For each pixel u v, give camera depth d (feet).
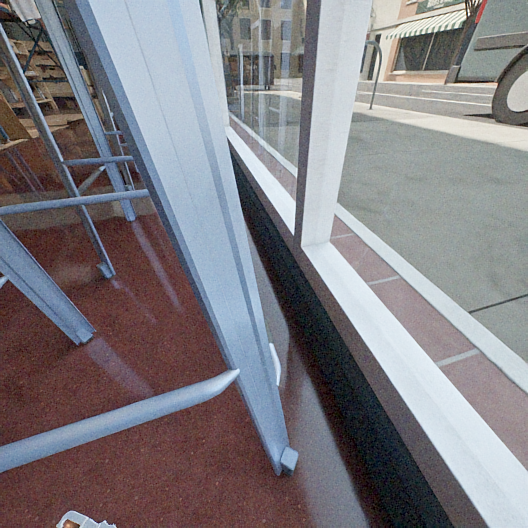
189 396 0.474
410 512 0.944
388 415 1.040
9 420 1.443
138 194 1.302
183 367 1.701
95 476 1.241
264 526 1.103
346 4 0.955
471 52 10.487
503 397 1.106
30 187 4.417
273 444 0.962
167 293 2.275
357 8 0.973
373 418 1.113
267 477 1.237
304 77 1.177
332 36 1.007
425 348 1.304
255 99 19.465
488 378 1.175
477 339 1.333
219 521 1.115
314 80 1.093
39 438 0.418
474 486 0.723
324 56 1.044
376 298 1.328
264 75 29.288
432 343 1.328
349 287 1.396
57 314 1.587
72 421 1.438
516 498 0.702
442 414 0.875
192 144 0.297
